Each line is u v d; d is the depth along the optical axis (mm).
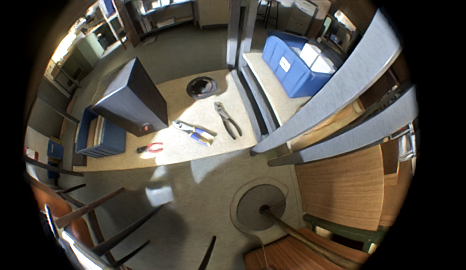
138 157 432
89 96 810
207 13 917
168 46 1010
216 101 536
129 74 223
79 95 868
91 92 835
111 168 399
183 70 820
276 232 403
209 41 1010
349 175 189
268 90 429
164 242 372
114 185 480
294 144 345
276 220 298
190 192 507
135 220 408
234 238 405
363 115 446
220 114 499
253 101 703
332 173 274
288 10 878
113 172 514
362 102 464
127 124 345
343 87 79
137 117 336
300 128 190
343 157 226
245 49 509
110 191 458
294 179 520
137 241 339
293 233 182
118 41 1523
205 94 484
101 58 1273
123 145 431
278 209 446
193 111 516
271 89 432
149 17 943
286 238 334
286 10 911
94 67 1152
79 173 406
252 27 382
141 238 357
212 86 499
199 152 447
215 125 490
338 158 249
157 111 393
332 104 105
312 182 390
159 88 576
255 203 465
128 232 170
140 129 397
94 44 896
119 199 448
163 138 468
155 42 1101
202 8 836
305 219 393
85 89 895
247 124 492
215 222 446
